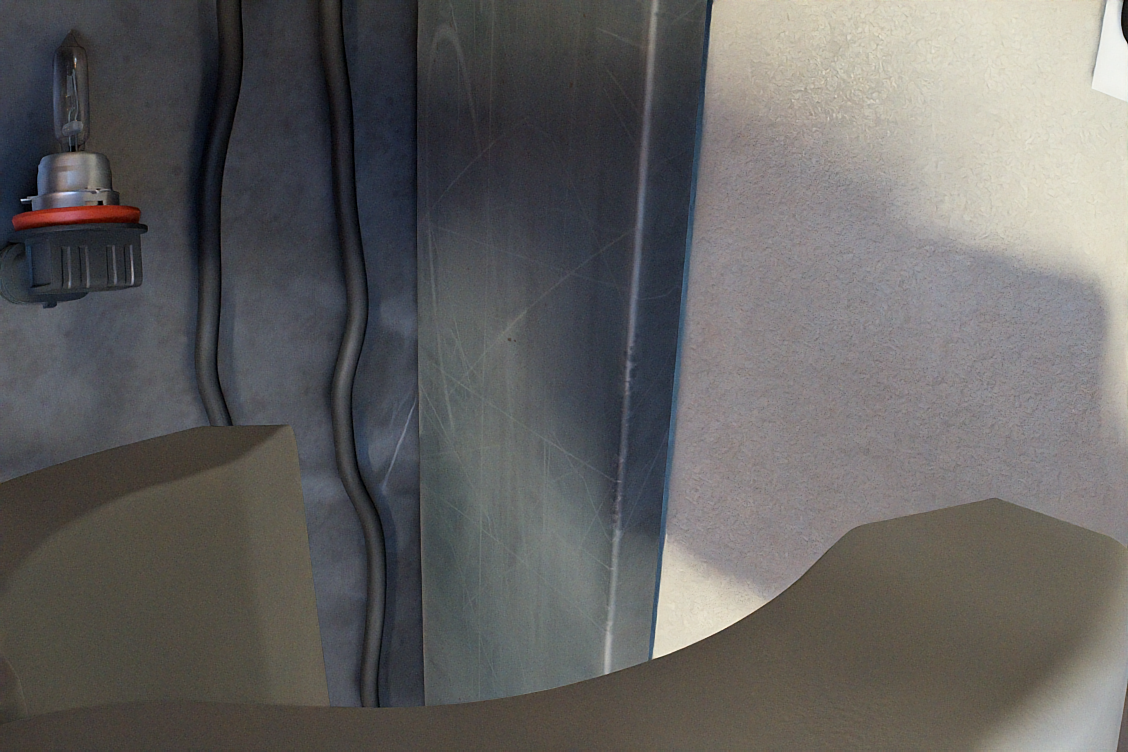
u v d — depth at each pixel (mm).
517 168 369
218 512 144
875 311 323
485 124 374
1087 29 261
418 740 89
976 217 294
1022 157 281
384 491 450
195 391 386
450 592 463
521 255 379
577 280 364
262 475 156
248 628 150
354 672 475
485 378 409
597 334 365
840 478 347
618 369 363
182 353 378
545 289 376
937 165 298
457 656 473
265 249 383
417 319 430
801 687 95
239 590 148
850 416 338
